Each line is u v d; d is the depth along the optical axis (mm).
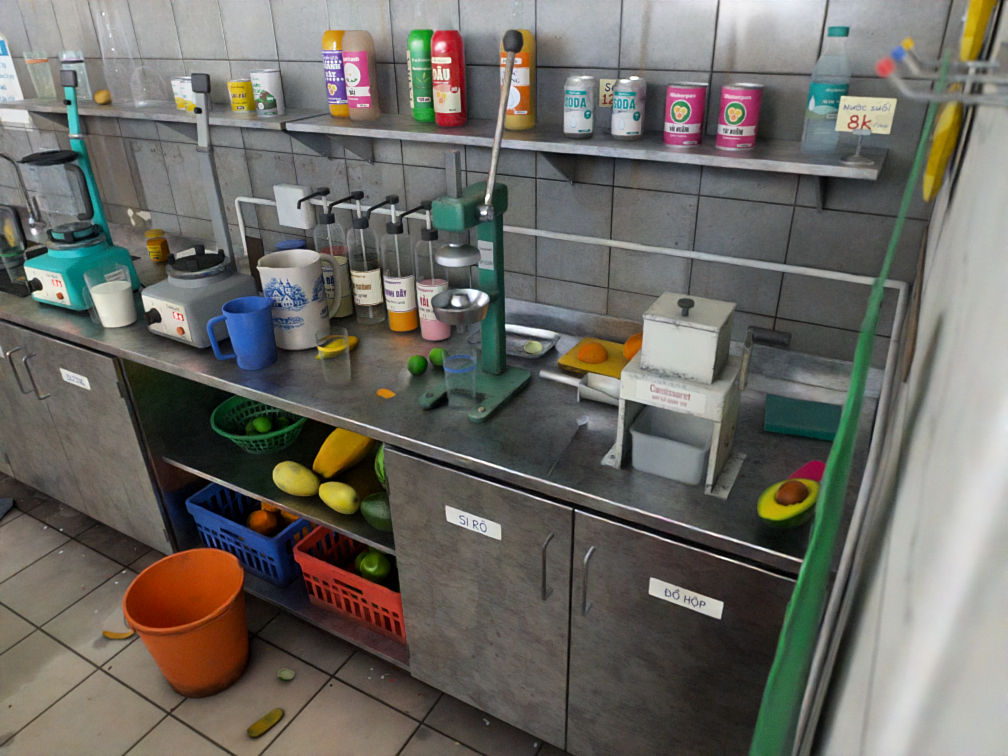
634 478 1288
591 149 1386
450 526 1474
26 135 2692
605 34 1495
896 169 1338
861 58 1290
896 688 127
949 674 121
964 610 112
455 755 1732
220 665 1856
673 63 1453
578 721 1543
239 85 1898
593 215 1685
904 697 125
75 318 2004
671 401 1196
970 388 365
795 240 1483
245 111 1929
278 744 1765
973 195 599
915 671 122
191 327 1760
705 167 1511
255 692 1901
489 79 1667
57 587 2257
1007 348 292
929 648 118
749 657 1228
